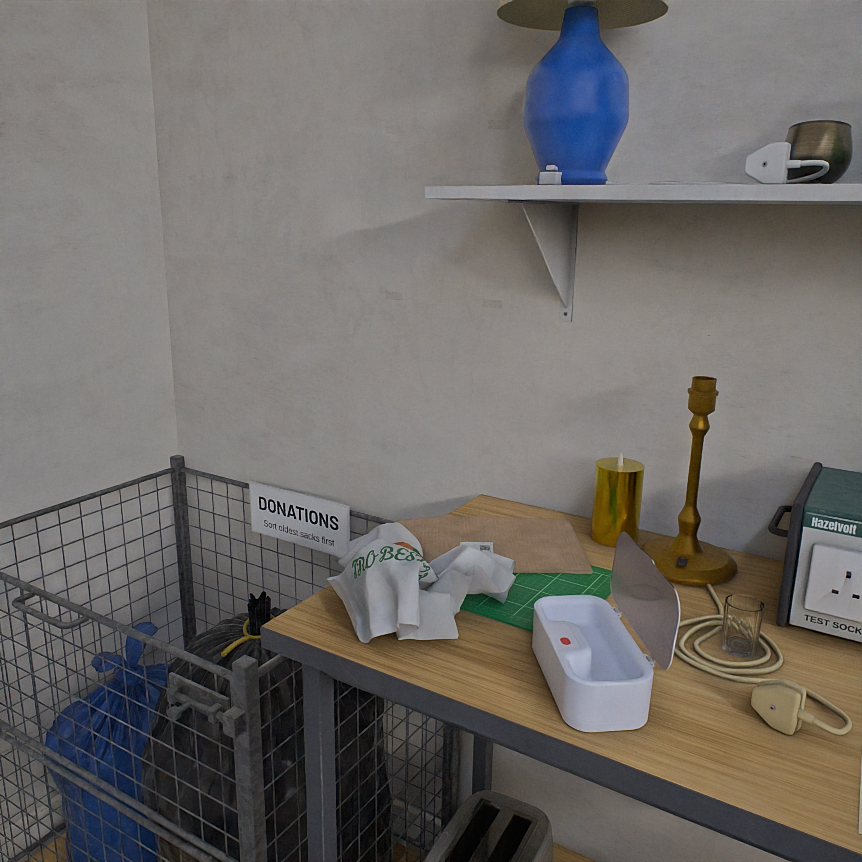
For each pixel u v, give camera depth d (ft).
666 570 3.694
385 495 5.293
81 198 5.295
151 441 6.096
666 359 4.093
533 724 2.648
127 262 5.673
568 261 4.230
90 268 5.430
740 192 2.955
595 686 2.549
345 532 5.356
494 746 5.259
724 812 2.314
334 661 3.054
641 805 4.752
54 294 5.235
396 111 4.622
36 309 5.145
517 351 4.540
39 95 4.949
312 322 5.307
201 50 5.311
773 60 3.548
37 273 5.113
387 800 5.040
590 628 3.090
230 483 5.911
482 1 4.204
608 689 2.558
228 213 5.499
